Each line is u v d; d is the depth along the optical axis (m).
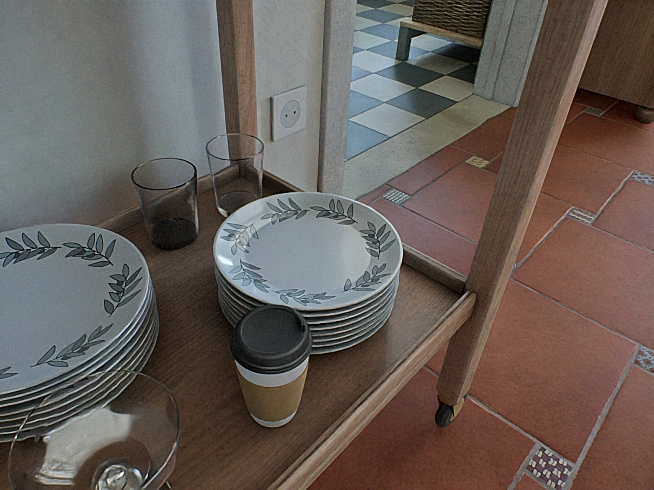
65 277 0.499
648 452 0.752
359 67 2.003
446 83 1.909
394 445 0.742
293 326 0.410
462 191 1.307
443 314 0.578
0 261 0.512
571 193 1.324
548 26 0.406
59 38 0.577
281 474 0.423
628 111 1.778
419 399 0.806
